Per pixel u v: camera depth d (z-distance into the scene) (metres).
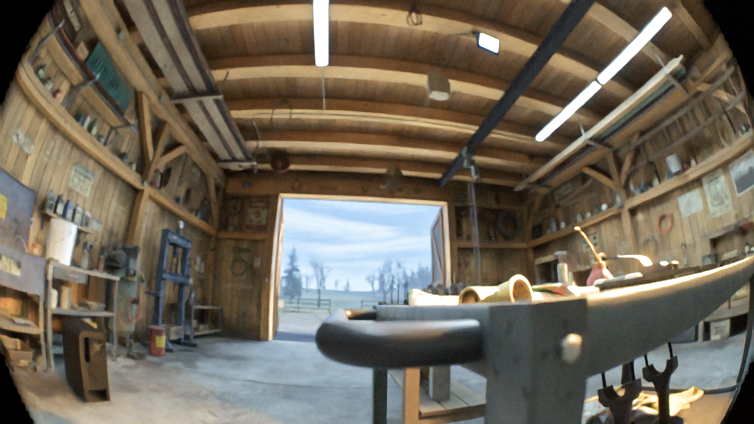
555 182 4.988
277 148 5.212
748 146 0.969
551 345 0.093
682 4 0.967
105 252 2.309
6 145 0.608
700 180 2.052
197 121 3.263
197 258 4.815
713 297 0.125
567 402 0.087
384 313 0.475
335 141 4.674
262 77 3.336
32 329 0.774
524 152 5.146
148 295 3.192
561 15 1.923
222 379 2.207
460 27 2.363
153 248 3.376
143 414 1.065
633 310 0.107
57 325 1.381
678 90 1.878
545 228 5.886
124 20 1.768
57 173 1.455
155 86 2.696
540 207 6.095
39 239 1.249
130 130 2.382
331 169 5.639
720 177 1.667
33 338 0.892
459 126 4.132
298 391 2.207
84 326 1.053
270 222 5.682
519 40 2.399
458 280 6.064
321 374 2.898
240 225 5.751
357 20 2.342
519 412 0.090
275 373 2.742
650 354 1.974
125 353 2.140
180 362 2.451
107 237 2.349
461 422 1.543
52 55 0.867
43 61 0.778
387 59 3.117
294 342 5.251
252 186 5.813
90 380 0.903
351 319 0.556
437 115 4.037
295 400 1.961
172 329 3.055
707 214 1.955
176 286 4.027
